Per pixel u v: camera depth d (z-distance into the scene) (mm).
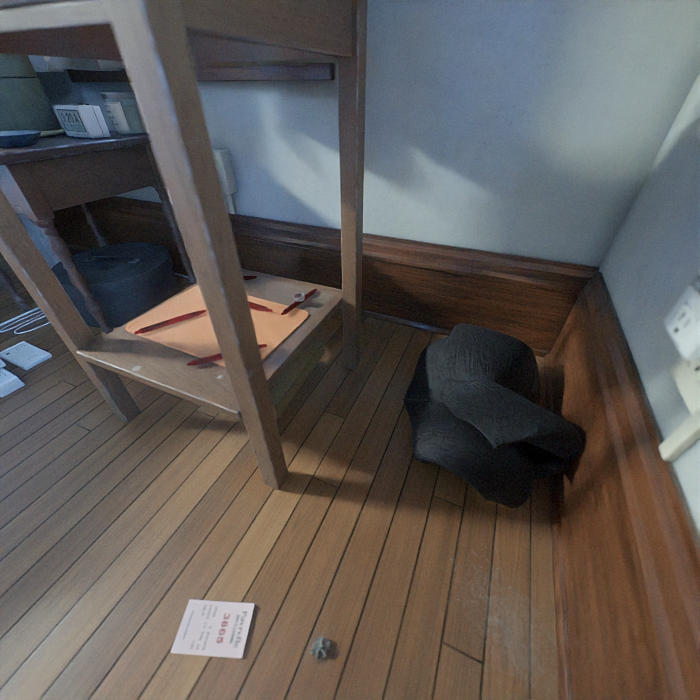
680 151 542
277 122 872
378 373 881
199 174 287
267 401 496
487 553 541
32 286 528
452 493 620
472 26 624
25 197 720
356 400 805
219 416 766
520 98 656
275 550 544
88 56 489
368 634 460
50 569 523
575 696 395
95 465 667
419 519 583
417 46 672
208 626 466
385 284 1008
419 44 669
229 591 500
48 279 541
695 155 494
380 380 860
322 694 415
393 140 789
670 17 529
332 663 437
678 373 336
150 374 560
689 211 470
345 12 445
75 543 552
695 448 343
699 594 284
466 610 482
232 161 992
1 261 1452
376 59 711
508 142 704
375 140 804
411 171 813
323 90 786
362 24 475
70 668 433
